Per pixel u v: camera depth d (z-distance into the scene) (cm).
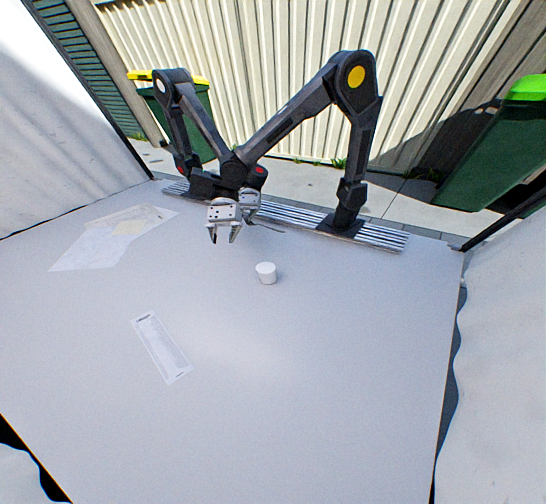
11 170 66.9
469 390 33.4
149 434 33.0
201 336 44.3
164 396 36.7
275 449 31.2
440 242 62.9
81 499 28.4
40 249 67.5
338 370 38.6
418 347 41.0
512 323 32.5
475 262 53.1
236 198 47.4
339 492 27.9
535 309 29.8
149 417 34.6
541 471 20.0
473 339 38.7
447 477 26.9
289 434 32.4
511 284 38.0
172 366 40.2
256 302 49.9
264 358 40.6
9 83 58.4
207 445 31.8
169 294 52.6
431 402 34.6
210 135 54.0
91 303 51.5
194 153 70.4
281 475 29.3
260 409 34.8
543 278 32.2
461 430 30.1
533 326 29.4
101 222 77.4
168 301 51.1
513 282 37.9
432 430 32.1
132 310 49.6
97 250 65.9
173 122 57.3
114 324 47.1
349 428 32.6
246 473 29.5
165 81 45.3
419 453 30.3
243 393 36.5
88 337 45.1
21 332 46.6
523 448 22.4
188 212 80.2
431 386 36.2
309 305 48.7
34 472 30.0
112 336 45.1
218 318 47.2
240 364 40.0
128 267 60.0
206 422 33.8
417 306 47.4
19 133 64.3
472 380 33.4
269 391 36.6
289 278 54.8
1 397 37.6
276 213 73.4
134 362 41.0
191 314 48.2
